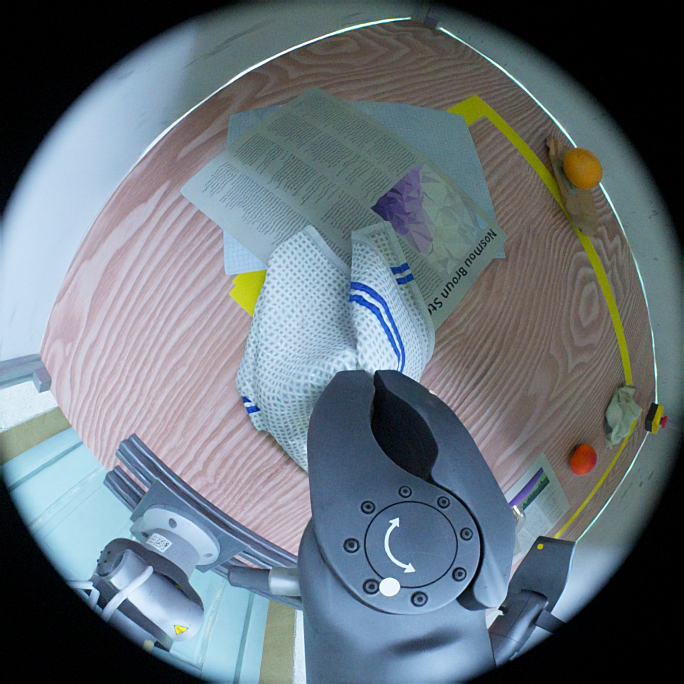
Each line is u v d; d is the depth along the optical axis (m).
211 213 0.204
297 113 0.193
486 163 0.213
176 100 0.152
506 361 0.243
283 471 0.242
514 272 0.231
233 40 0.115
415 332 0.208
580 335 0.249
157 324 0.215
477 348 0.239
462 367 0.240
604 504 0.339
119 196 0.190
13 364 0.140
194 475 0.237
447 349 0.236
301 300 0.207
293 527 0.253
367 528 0.055
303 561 0.055
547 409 0.258
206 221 0.206
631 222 0.204
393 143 0.204
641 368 0.281
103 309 0.207
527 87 0.185
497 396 0.248
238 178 0.201
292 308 0.203
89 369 0.213
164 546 0.160
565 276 0.237
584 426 0.273
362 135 0.202
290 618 0.459
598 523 0.326
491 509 0.057
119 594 0.068
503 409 0.251
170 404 0.226
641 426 0.314
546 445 0.267
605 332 0.254
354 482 0.069
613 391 0.273
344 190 0.207
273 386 0.179
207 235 0.208
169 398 0.225
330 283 0.214
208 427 0.231
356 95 0.194
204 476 0.238
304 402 0.174
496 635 0.107
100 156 0.132
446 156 0.210
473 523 0.054
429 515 0.058
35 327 0.177
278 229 0.211
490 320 0.236
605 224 0.232
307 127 0.197
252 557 0.226
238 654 0.304
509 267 0.230
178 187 0.197
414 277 0.223
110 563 0.094
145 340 0.216
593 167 0.153
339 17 0.137
